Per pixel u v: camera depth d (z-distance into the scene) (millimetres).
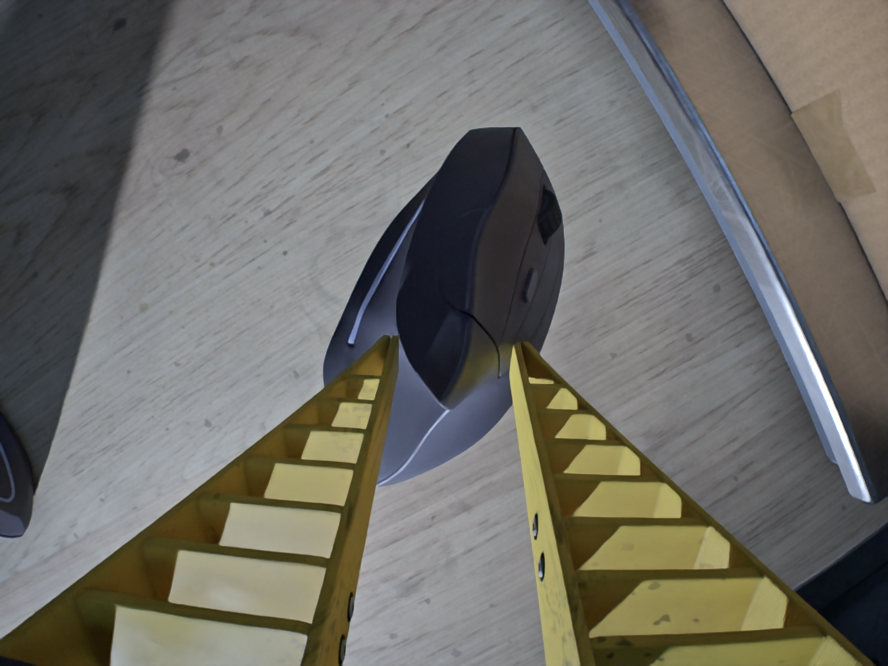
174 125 326
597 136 325
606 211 325
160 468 330
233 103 325
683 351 327
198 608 68
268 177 326
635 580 76
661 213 325
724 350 327
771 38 244
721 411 327
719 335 327
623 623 80
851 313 264
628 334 327
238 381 328
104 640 70
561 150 325
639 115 324
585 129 325
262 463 100
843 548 329
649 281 326
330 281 327
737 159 263
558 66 324
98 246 327
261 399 329
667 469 328
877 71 196
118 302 328
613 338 327
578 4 323
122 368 329
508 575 330
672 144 324
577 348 327
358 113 325
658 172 325
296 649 68
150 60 325
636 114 324
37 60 325
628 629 80
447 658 331
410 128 325
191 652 69
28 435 330
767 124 262
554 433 122
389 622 331
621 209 325
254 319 328
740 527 329
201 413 329
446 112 325
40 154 326
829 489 328
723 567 84
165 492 330
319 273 327
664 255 326
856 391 265
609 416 328
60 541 331
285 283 327
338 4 324
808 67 232
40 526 331
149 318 328
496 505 329
